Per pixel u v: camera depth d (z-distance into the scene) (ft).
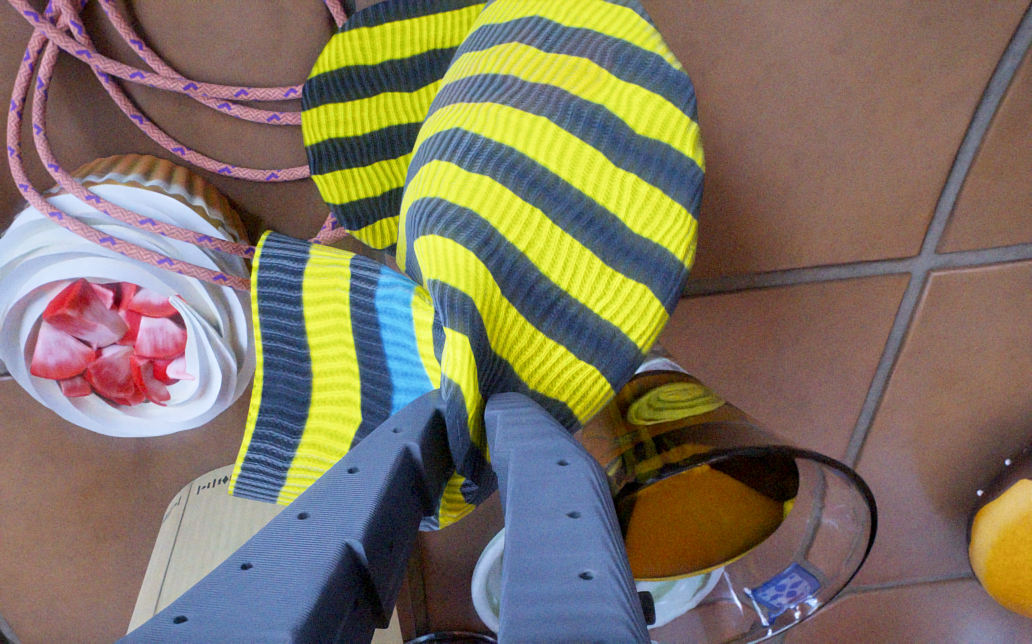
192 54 0.636
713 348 0.881
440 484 0.404
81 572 1.035
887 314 0.870
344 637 0.325
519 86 0.458
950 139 0.740
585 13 0.477
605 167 0.439
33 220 0.590
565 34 0.471
